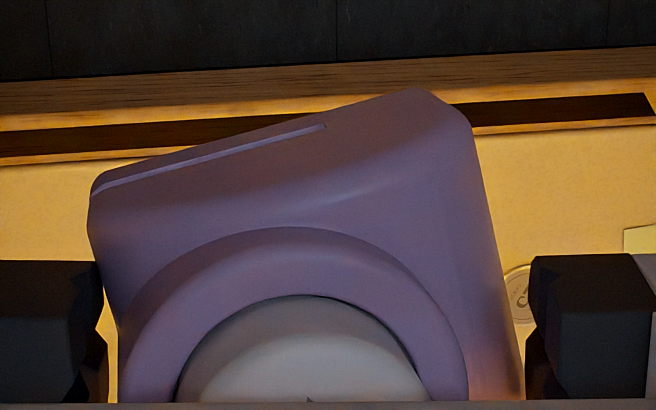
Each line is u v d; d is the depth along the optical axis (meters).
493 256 0.128
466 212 0.123
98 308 0.127
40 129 0.390
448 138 0.122
